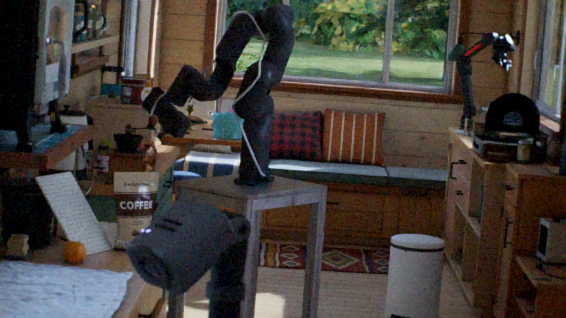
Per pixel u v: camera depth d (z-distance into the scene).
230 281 1.091
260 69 4.154
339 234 8.005
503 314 5.896
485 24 8.439
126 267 3.120
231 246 1.088
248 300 4.140
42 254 3.186
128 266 3.132
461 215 7.372
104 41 4.803
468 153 6.951
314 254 4.391
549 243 5.630
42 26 2.828
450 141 7.832
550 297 5.265
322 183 7.947
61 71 2.854
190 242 1.031
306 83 8.524
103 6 5.943
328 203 7.942
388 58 8.588
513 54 8.301
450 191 7.696
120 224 3.293
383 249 7.996
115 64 6.534
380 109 8.525
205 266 1.042
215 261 1.051
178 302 4.302
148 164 4.537
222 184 4.254
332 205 7.983
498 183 6.250
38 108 3.023
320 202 4.370
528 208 5.803
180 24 8.484
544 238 5.685
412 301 6.042
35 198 3.236
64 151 2.985
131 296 2.840
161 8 8.381
